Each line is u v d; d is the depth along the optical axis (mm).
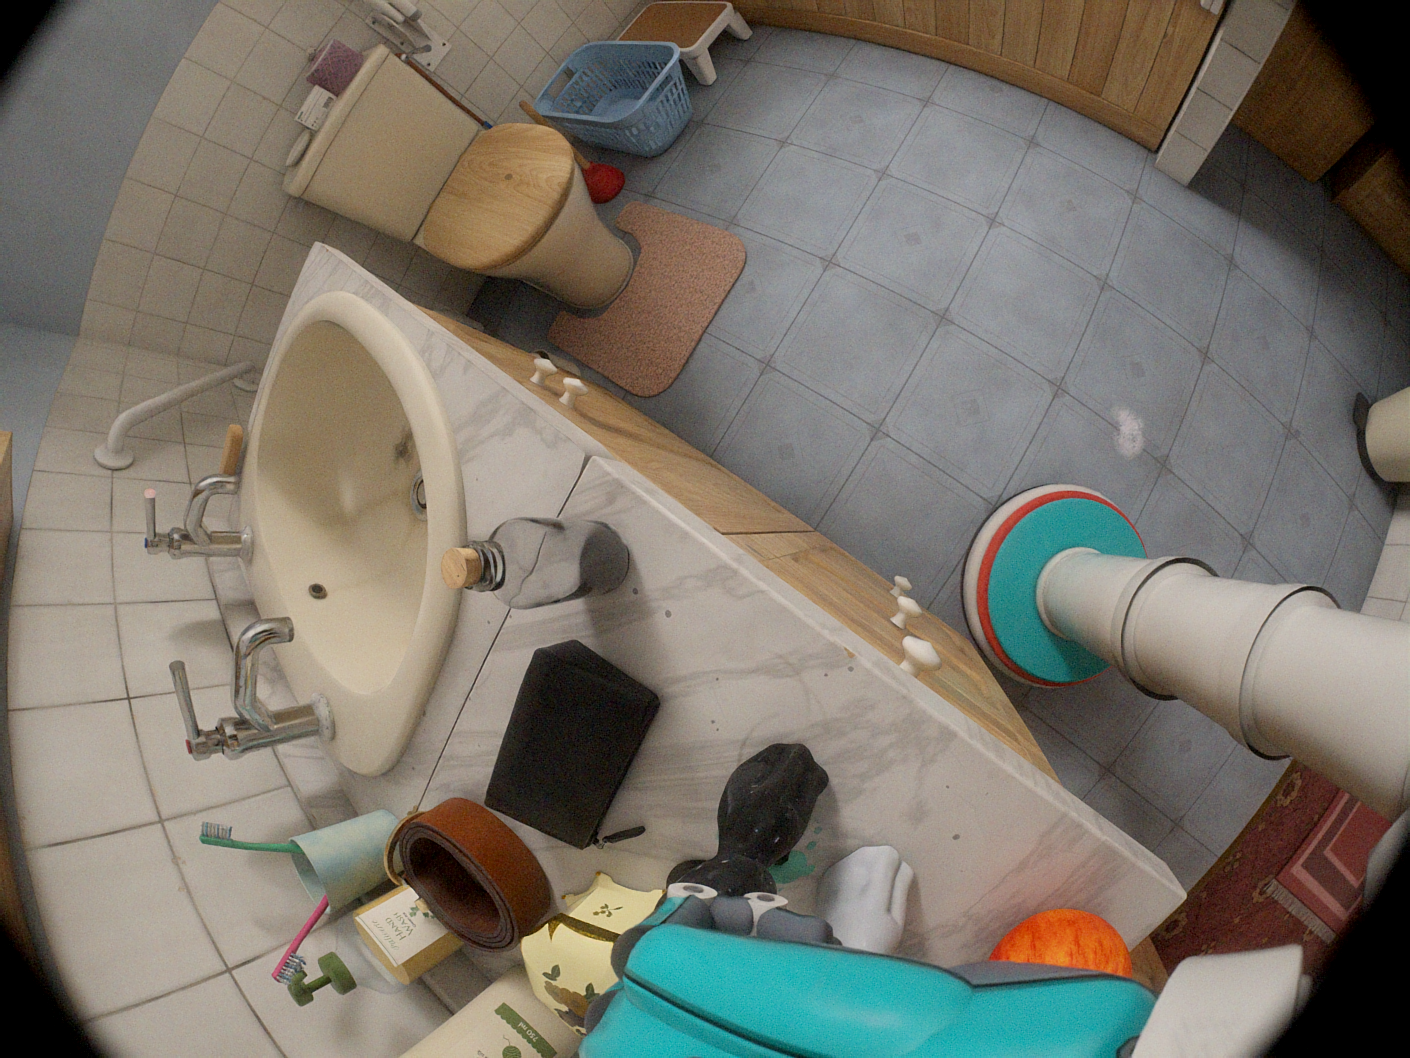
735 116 1163
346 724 358
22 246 316
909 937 173
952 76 896
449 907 257
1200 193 617
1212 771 579
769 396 1094
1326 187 374
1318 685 114
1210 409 653
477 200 902
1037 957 114
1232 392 623
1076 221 787
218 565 489
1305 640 139
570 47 1154
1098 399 781
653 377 1211
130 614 339
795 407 1067
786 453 1071
